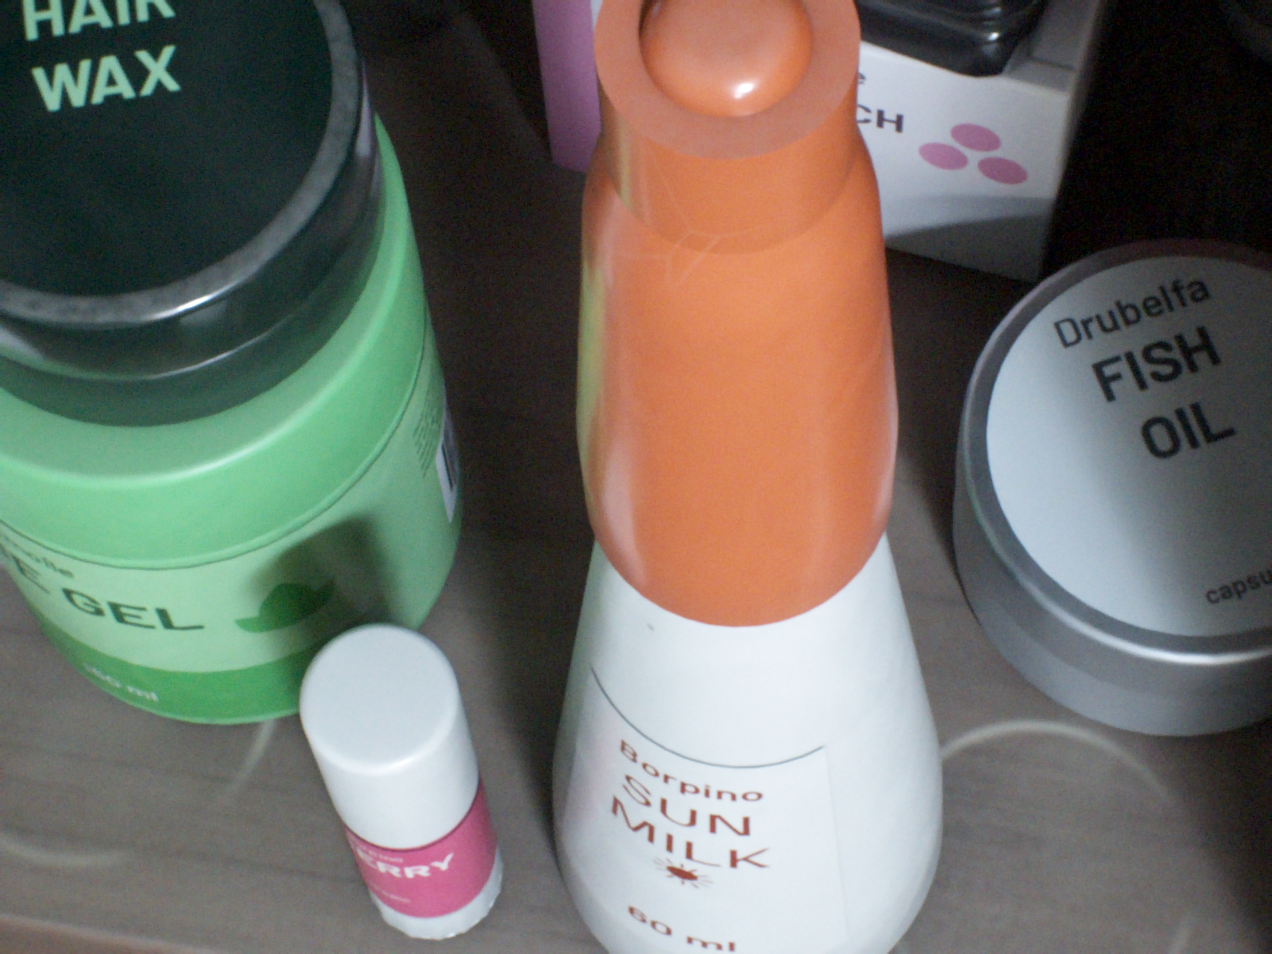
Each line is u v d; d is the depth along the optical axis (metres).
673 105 0.254
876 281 0.284
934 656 0.444
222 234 0.348
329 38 0.357
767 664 0.340
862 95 0.431
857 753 0.368
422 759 0.369
